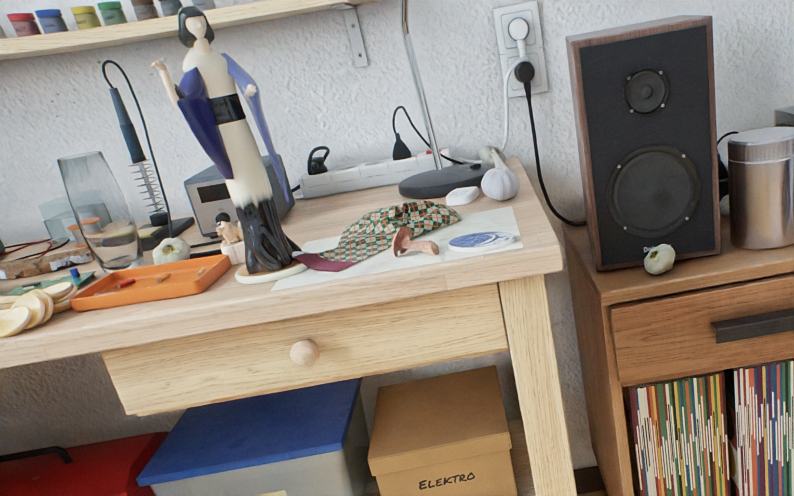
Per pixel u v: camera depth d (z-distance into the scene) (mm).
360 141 1380
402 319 887
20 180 1374
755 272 1051
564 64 1348
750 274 1052
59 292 882
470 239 882
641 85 1004
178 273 969
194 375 900
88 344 834
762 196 1062
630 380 1120
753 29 1344
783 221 1074
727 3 1324
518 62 1290
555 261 828
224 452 1268
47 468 1360
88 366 1527
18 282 1084
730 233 1138
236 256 976
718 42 1349
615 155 1044
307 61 1320
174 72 1315
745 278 1054
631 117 1022
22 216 1400
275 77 1328
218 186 1108
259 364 899
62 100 1324
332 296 828
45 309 869
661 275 1073
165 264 968
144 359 888
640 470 1244
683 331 1073
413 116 1367
